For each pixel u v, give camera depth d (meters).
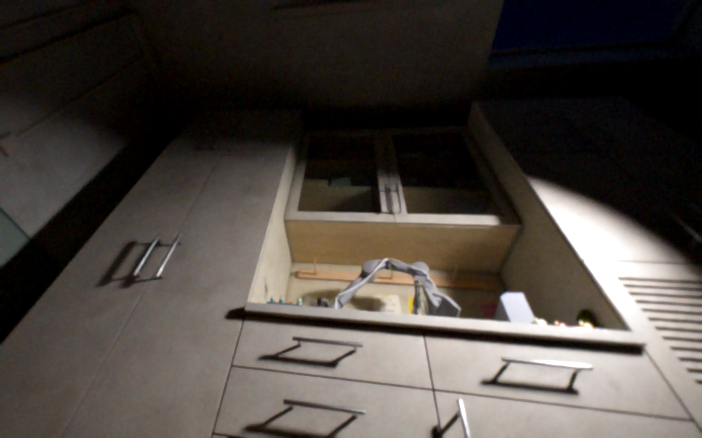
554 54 2.288
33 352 0.984
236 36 2.330
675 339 0.825
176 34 2.385
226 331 0.966
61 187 1.768
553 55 2.276
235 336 0.951
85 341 0.993
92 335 1.006
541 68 2.171
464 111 2.446
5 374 0.939
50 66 1.704
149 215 1.439
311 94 2.539
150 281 1.147
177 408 0.819
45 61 1.676
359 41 2.229
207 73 2.552
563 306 1.113
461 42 2.139
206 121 2.147
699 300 0.888
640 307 0.888
